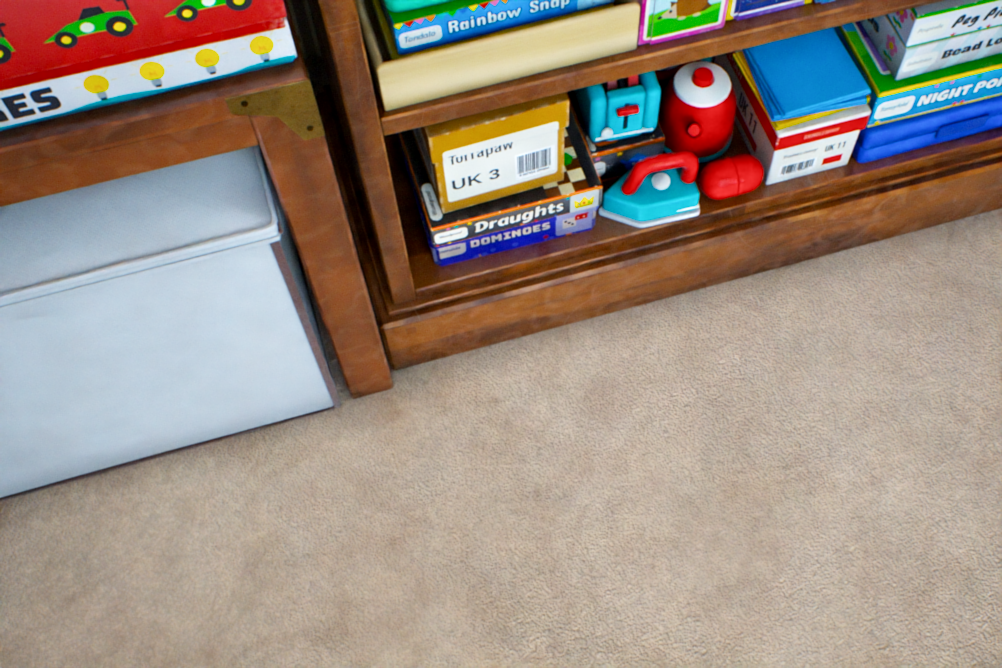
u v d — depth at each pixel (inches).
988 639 44.36
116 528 46.79
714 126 46.74
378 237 42.13
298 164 34.99
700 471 47.66
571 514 46.86
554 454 48.08
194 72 31.36
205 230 36.63
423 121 37.49
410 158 44.62
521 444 48.30
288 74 32.05
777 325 50.78
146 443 47.00
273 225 36.65
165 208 37.00
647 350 50.28
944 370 49.68
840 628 44.61
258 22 30.03
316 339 43.72
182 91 31.81
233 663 44.24
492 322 48.61
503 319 48.67
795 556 45.95
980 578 45.46
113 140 31.85
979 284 51.64
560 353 50.26
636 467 47.77
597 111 44.45
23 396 41.39
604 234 47.12
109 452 46.71
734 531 46.46
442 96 37.18
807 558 45.91
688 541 46.28
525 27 36.55
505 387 49.53
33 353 39.27
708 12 37.57
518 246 46.80
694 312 51.13
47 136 31.14
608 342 50.48
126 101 31.67
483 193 43.11
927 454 47.90
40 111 30.92
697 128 45.78
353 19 32.59
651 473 47.64
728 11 38.13
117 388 42.68
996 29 44.12
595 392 49.38
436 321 47.17
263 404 47.02
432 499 47.22
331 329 43.81
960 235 52.84
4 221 36.81
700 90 46.03
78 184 33.06
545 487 47.41
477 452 48.16
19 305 36.10
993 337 50.40
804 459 47.86
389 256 43.37
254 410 47.23
